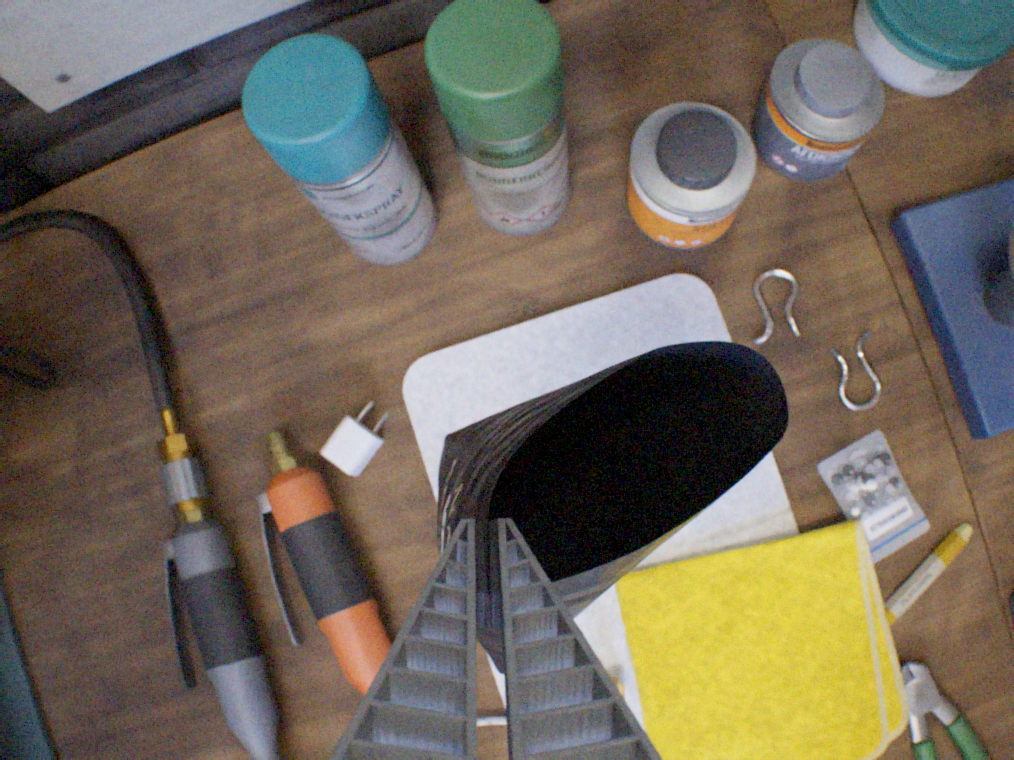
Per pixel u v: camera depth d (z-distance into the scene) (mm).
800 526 539
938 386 545
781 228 567
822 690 511
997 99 568
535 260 577
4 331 603
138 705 555
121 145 619
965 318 519
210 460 575
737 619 523
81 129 582
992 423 508
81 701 559
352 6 556
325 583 519
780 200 570
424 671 136
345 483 566
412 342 576
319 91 390
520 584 175
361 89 389
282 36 563
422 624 156
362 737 123
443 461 348
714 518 541
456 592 163
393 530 559
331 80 391
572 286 573
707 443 257
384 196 476
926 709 503
